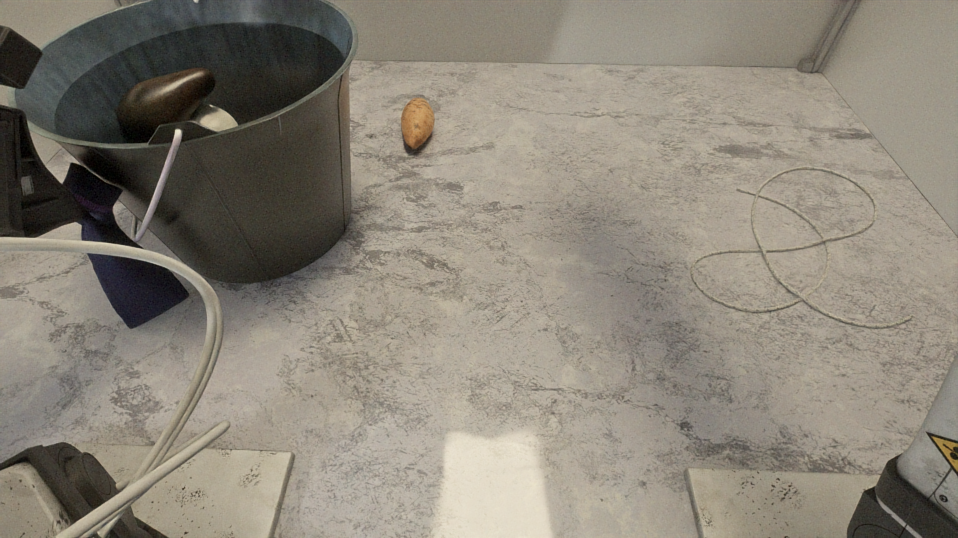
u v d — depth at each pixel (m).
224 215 0.500
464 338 0.558
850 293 0.597
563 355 0.543
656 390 0.516
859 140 0.798
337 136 0.542
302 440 0.483
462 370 0.532
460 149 0.786
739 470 0.452
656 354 0.543
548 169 0.753
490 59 0.964
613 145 0.791
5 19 0.695
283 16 0.622
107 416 0.499
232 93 0.680
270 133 0.448
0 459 0.472
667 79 0.924
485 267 0.626
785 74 0.934
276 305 0.589
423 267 0.626
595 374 0.528
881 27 0.796
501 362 0.538
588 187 0.725
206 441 0.282
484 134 0.812
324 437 0.485
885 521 0.301
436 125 0.830
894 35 0.769
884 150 0.780
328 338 0.558
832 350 0.546
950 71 0.674
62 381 0.525
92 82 0.558
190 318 0.577
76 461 0.331
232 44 0.646
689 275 0.616
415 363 0.537
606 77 0.929
